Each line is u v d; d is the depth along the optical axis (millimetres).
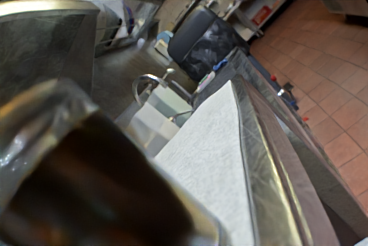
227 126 194
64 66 676
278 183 101
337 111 1195
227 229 105
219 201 128
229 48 1344
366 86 1087
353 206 339
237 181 126
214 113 250
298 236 74
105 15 852
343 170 930
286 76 2076
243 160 141
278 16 3898
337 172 819
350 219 359
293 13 3198
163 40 2083
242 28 4438
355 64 1277
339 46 1563
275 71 2384
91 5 534
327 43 1757
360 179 822
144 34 1934
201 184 162
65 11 422
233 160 146
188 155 220
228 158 154
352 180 855
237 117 190
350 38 1481
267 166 116
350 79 1245
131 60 1456
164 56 2043
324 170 306
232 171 138
